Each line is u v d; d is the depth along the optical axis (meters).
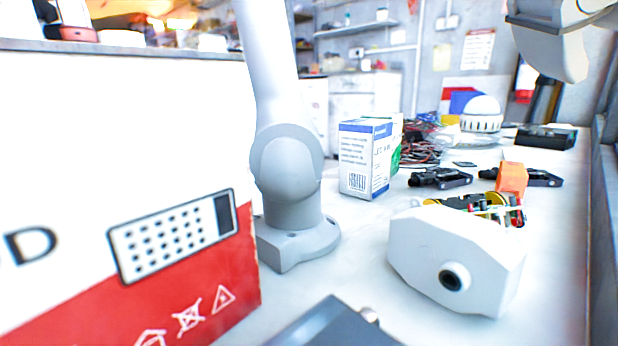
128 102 0.121
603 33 0.863
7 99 0.094
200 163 0.153
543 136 0.669
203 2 4.401
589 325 0.226
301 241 0.267
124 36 1.063
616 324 0.141
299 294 0.228
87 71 0.990
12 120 0.096
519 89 1.976
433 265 0.210
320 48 3.295
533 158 0.559
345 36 3.018
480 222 0.201
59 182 0.109
